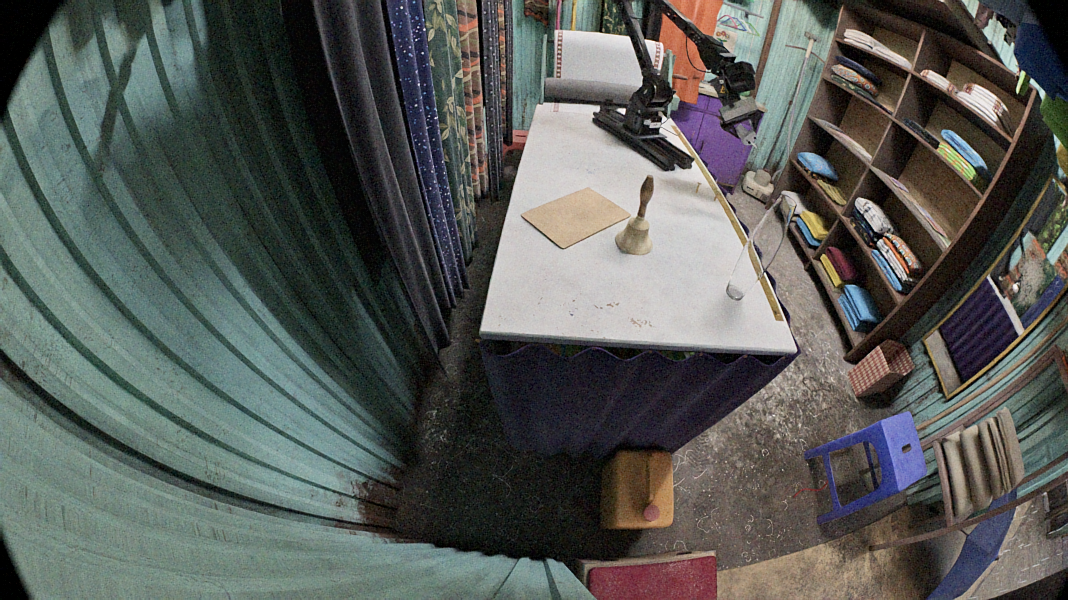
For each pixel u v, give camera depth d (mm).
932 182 815
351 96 326
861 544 820
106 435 125
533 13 1631
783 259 1896
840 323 1580
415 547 691
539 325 529
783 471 1091
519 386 637
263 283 451
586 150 919
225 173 314
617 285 585
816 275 1830
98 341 127
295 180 480
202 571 93
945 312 842
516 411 744
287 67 361
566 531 1005
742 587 831
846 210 1380
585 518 1033
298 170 491
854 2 760
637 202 751
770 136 2225
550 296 566
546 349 518
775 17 1308
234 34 208
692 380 580
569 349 882
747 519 991
